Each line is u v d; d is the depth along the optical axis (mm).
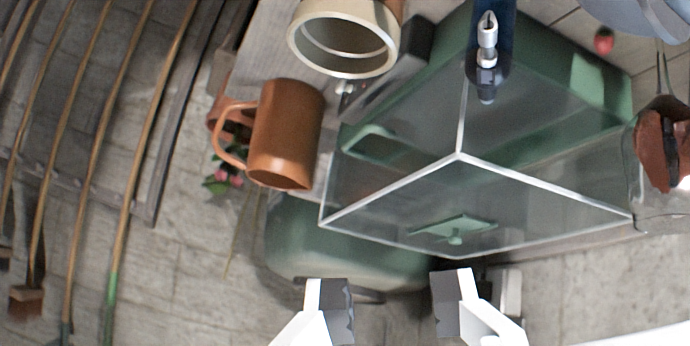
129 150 1312
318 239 912
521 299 931
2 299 814
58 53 1143
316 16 357
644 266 739
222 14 1664
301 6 366
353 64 444
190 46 1549
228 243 1500
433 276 166
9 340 791
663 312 685
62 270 1030
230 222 1525
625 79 638
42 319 921
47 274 982
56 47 1137
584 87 577
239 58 640
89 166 1036
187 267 1372
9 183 818
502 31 402
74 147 1155
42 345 891
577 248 826
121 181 1269
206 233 1453
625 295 749
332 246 922
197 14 1588
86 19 1241
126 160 1297
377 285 1021
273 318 1535
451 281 164
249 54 631
